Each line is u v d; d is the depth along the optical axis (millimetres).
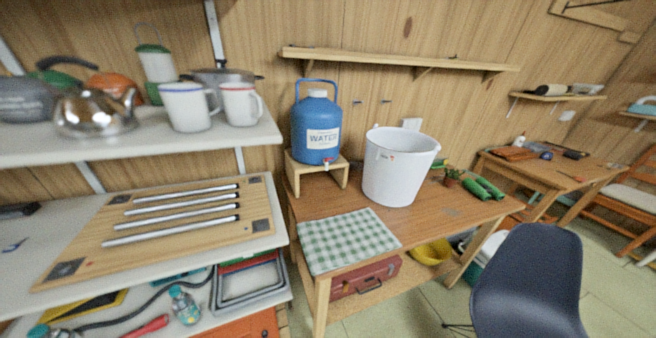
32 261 545
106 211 703
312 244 656
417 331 1136
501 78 1345
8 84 406
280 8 723
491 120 1550
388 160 752
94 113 377
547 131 1991
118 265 535
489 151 1648
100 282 508
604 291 1412
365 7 823
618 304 1337
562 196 1968
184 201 738
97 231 627
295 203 853
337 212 819
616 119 1898
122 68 654
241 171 983
